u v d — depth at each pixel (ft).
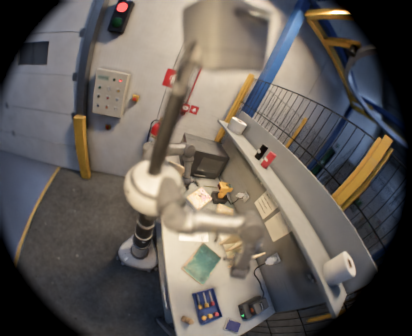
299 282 1.481
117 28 2.528
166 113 1.128
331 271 0.879
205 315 1.364
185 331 1.071
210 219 1.262
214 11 0.511
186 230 1.231
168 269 1.882
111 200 5.335
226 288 1.873
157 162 1.425
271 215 2.594
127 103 4.473
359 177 1.214
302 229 1.570
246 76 4.673
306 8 2.023
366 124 8.965
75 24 1.885
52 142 4.110
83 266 2.796
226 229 1.225
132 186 1.448
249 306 1.494
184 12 0.723
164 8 2.602
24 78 2.004
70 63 2.667
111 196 5.482
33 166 3.974
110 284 2.825
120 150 5.664
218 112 5.532
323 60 4.236
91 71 3.310
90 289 2.346
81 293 2.074
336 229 1.306
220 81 4.679
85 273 2.659
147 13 2.601
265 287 2.013
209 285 1.855
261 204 2.921
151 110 4.892
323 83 5.161
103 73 3.283
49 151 4.289
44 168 4.351
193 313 1.362
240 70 0.883
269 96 5.396
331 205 1.502
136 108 4.691
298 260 1.705
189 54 0.928
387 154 0.795
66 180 4.745
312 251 1.257
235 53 0.758
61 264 2.367
